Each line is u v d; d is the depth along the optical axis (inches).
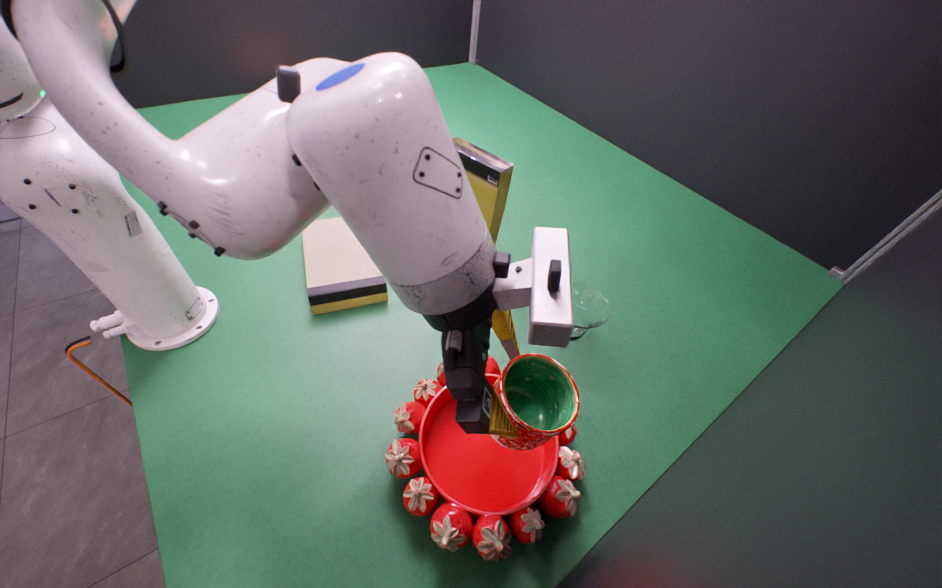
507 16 52.15
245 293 26.08
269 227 8.18
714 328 28.22
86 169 15.55
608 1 40.59
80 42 6.71
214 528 17.18
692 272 32.19
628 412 23.01
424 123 6.82
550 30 47.61
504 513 16.96
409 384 22.80
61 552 42.07
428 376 23.28
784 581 4.77
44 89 6.94
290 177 8.15
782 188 34.64
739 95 34.53
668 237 35.14
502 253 9.72
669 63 38.16
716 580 6.14
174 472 18.50
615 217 36.42
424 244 7.98
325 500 18.34
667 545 9.64
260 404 21.11
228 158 7.51
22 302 62.41
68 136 15.55
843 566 4.19
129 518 44.70
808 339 21.82
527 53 51.85
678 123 39.68
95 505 45.21
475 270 9.05
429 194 7.40
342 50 49.15
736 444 13.29
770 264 33.97
